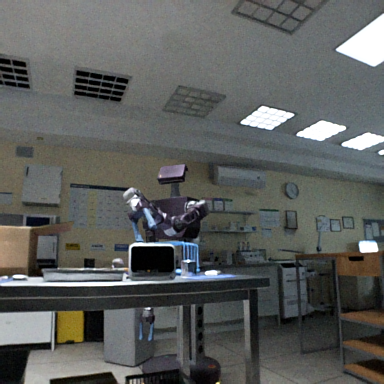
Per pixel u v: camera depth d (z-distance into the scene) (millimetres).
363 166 5638
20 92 3229
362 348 2097
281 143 4566
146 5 2171
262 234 4919
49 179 3532
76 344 3183
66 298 873
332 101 3623
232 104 3746
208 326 3734
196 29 2443
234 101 3671
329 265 5364
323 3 2097
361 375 2077
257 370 1053
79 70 2910
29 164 3474
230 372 2390
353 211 5915
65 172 3924
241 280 1065
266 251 4884
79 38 2496
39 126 3469
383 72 2978
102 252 3901
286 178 5371
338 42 2558
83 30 2403
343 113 3933
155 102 3675
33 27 2327
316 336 3359
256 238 4860
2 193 3563
